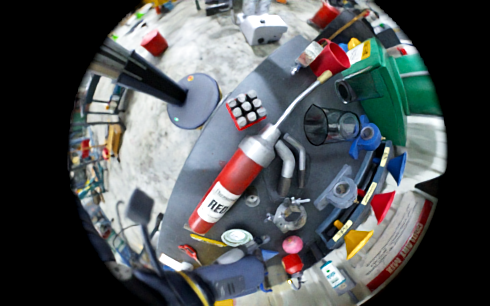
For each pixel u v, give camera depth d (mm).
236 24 734
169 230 253
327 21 620
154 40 402
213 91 767
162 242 258
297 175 278
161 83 398
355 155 284
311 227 334
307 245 350
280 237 317
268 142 194
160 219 999
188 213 253
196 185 244
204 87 748
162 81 398
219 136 234
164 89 451
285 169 237
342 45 414
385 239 115
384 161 222
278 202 284
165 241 259
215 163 242
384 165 217
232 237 278
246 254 116
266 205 281
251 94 154
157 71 316
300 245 261
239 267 83
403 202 122
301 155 241
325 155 283
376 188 220
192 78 710
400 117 144
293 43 211
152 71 281
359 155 315
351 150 289
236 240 282
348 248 181
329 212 336
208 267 71
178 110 744
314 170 285
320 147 276
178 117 755
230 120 231
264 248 320
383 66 95
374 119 292
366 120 273
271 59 216
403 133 160
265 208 282
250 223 285
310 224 329
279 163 264
